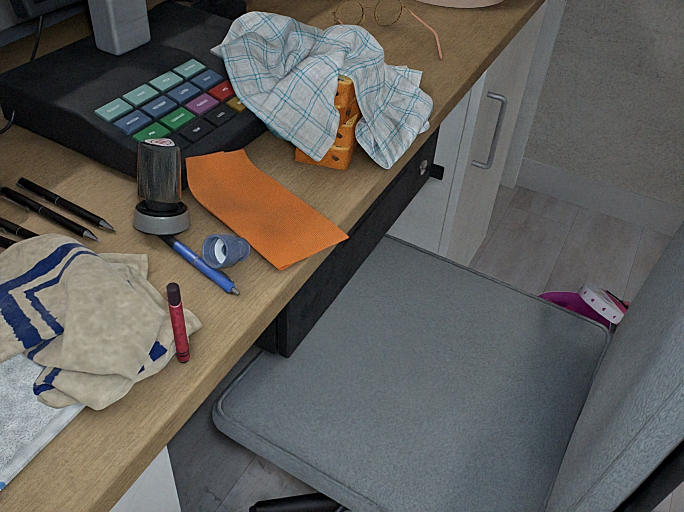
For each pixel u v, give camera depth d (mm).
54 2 636
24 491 439
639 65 1711
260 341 710
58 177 705
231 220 653
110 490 451
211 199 679
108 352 487
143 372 511
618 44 1706
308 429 831
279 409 851
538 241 1877
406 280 1054
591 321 1021
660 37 1648
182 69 781
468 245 1534
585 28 1723
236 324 563
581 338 982
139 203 635
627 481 546
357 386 878
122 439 473
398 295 1030
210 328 558
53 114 715
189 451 1314
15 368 509
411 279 1056
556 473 818
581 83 1811
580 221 1960
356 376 892
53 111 712
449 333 977
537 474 806
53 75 751
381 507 772
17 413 479
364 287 1032
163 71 775
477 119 1123
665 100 1730
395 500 772
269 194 701
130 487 487
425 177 953
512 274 1766
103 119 695
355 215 708
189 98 752
